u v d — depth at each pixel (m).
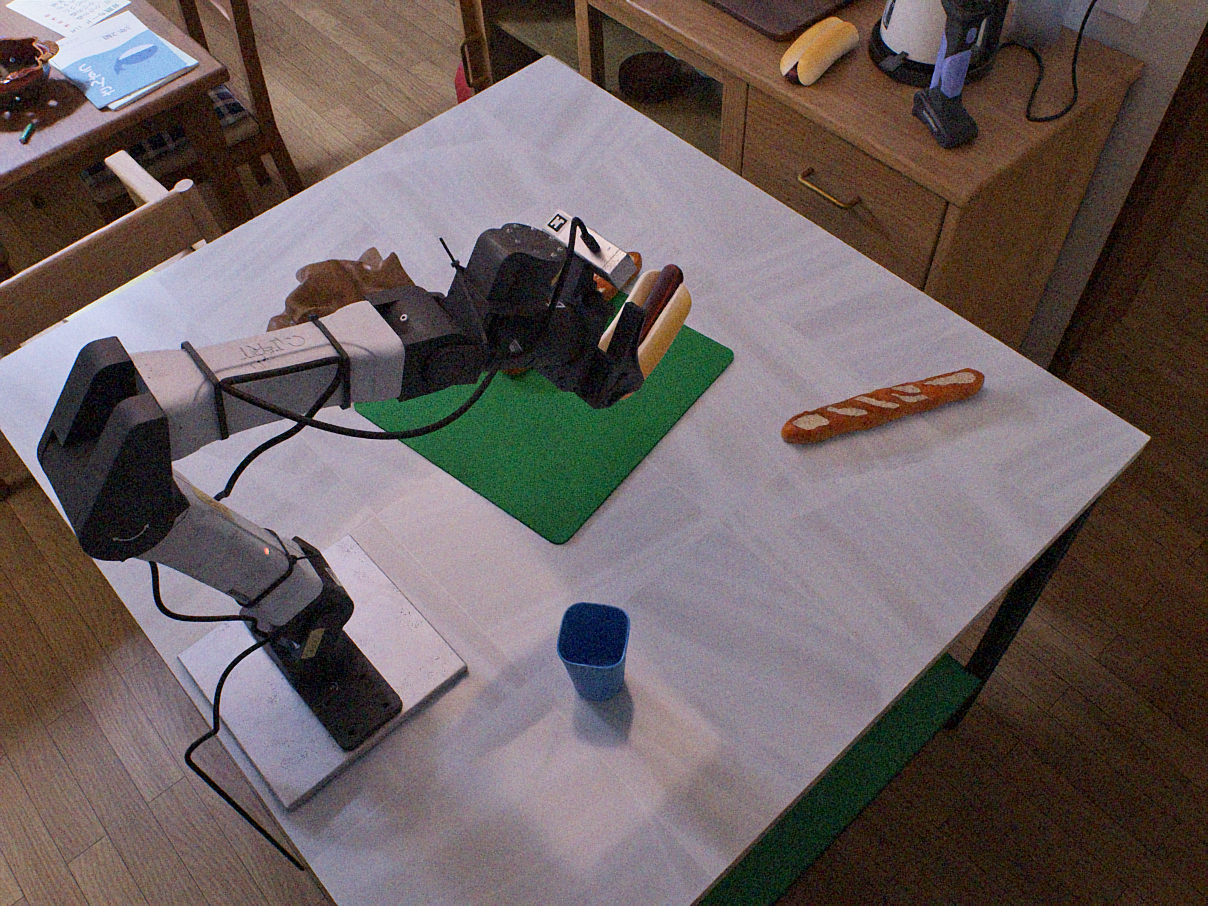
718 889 1.500
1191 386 2.278
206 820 1.819
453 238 1.415
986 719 1.864
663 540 1.124
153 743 1.905
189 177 2.261
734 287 1.339
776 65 1.525
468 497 1.167
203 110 1.997
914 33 1.438
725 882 1.505
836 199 1.511
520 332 0.863
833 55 1.482
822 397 1.228
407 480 1.185
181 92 1.901
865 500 1.142
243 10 2.096
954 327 1.283
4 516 2.214
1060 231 1.728
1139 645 1.933
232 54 3.176
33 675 1.995
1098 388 2.286
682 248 1.385
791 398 1.229
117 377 0.696
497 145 1.527
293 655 0.958
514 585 1.100
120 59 1.939
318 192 1.483
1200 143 1.947
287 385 0.739
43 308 1.528
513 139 1.534
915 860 1.729
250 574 0.853
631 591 1.089
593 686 0.979
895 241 1.508
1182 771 1.795
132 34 1.986
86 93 1.881
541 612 1.080
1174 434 2.206
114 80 1.901
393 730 1.012
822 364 1.258
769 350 1.274
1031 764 1.813
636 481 1.170
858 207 1.527
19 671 2.001
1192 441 2.194
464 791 0.975
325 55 3.152
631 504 1.152
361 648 1.050
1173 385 2.282
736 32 1.578
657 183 1.463
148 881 1.763
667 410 1.222
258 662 1.046
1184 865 1.706
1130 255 2.101
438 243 1.411
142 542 0.724
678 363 1.263
